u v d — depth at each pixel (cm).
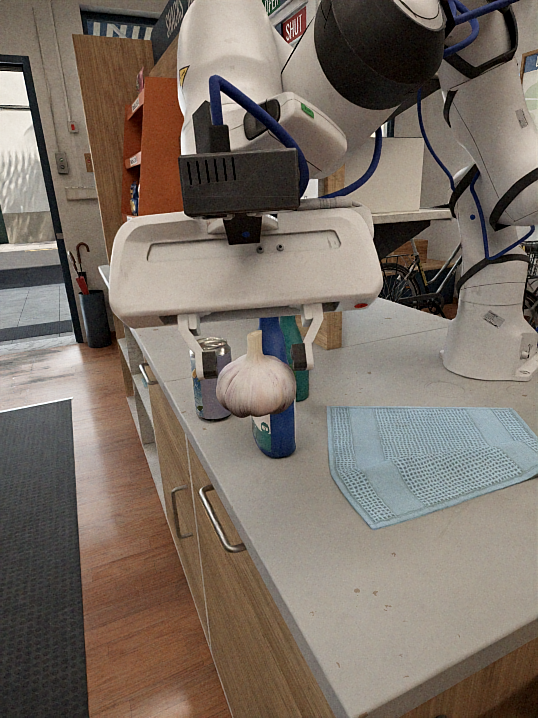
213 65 33.9
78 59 205.9
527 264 80.2
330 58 32.8
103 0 334.0
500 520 49.8
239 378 31.9
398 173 103.9
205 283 32.5
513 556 45.0
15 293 622.0
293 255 33.2
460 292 86.4
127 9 342.0
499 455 58.7
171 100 172.4
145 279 32.5
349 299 33.0
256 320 129.1
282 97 29.2
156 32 195.8
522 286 80.9
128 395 266.2
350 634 37.8
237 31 34.5
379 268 33.3
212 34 34.3
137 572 156.2
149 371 135.7
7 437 247.2
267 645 62.9
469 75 67.6
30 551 166.9
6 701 117.4
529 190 68.1
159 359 101.9
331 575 43.6
